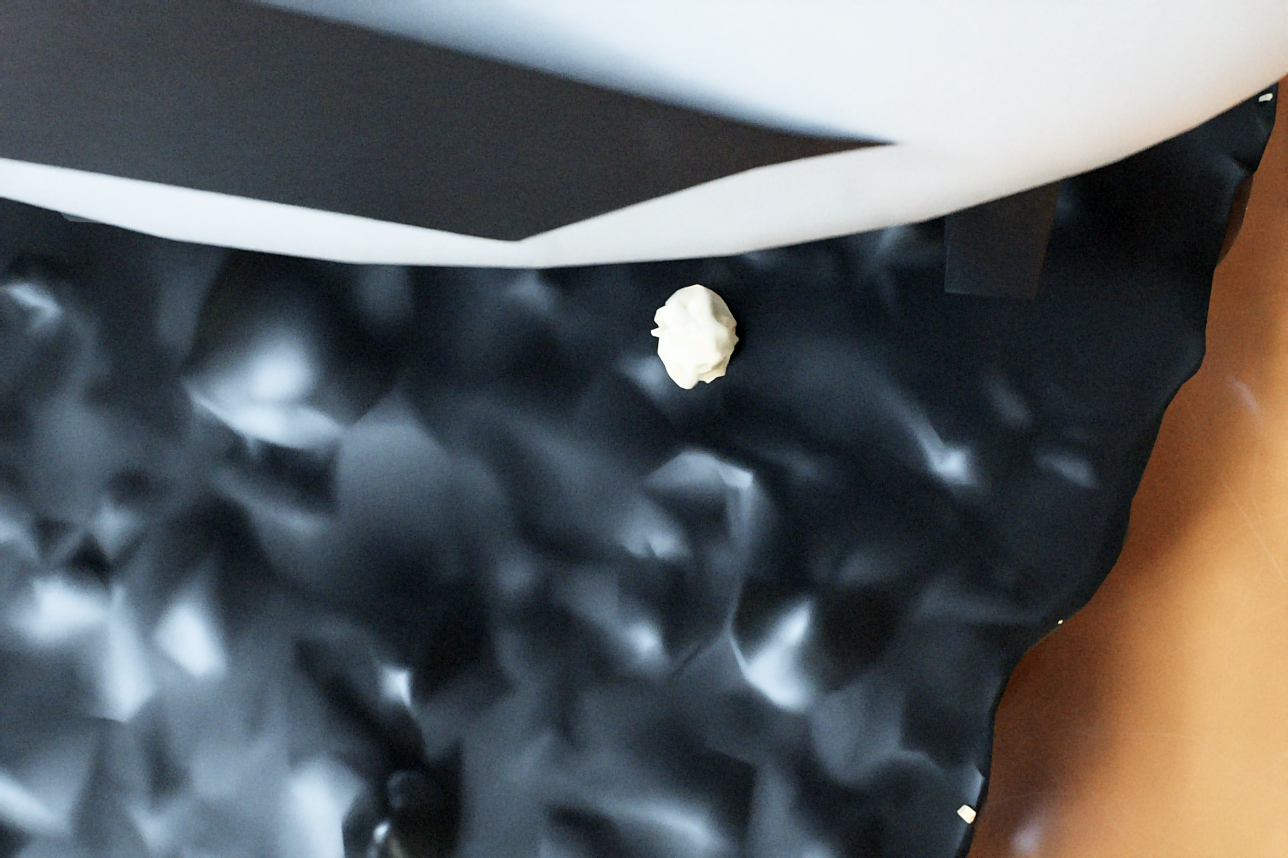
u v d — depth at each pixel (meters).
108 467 0.104
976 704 0.097
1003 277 0.086
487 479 0.102
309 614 0.101
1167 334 0.101
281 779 0.098
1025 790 0.115
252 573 0.101
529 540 0.101
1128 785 0.115
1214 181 0.103
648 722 0.098
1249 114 0.104
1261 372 0.121
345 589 0.101
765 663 0.098
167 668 0.101
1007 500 0.099
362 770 0.097
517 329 0.104
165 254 0.107
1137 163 0.102
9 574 0.103
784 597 0.097
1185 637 0.117
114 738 0.100
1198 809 0.114
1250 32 0.052
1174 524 0.119
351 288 0.104
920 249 0.103
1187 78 0.053
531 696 0.099
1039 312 0.102
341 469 0.103
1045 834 0.114
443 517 0.102
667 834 0.096
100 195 0.057
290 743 0.099
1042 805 0.115
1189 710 0.116
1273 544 0.118
